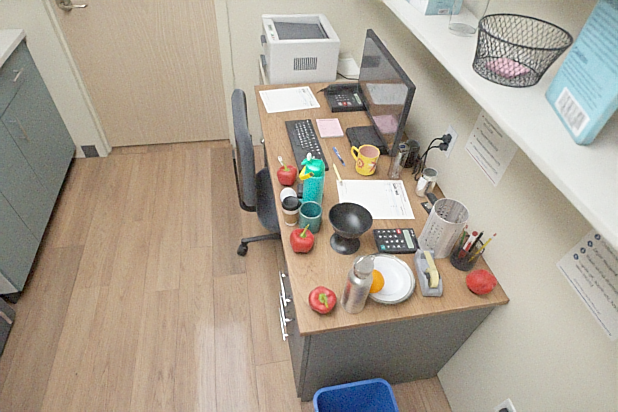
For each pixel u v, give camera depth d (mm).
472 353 1446
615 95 651
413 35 1655
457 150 1411
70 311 1866
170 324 1847
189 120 2714
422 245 1305
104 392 1619
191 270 2069
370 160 1513
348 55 2418
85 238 2181
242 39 2282
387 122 1470
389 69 1403
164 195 2456
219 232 2266
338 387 1345
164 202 2412
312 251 1289
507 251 1195
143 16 2167
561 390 1036
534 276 1092
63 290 1943
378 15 2007
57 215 2289
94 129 2521
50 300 1901
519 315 1170
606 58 680
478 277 1164
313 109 1913
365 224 1254
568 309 986
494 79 911
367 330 1186
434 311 1155
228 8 2141
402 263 1244
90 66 2314
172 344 1779
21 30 2005
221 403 1614
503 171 1175
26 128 1998
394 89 1378
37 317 1835
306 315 1122
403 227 1388
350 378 1512
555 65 952
